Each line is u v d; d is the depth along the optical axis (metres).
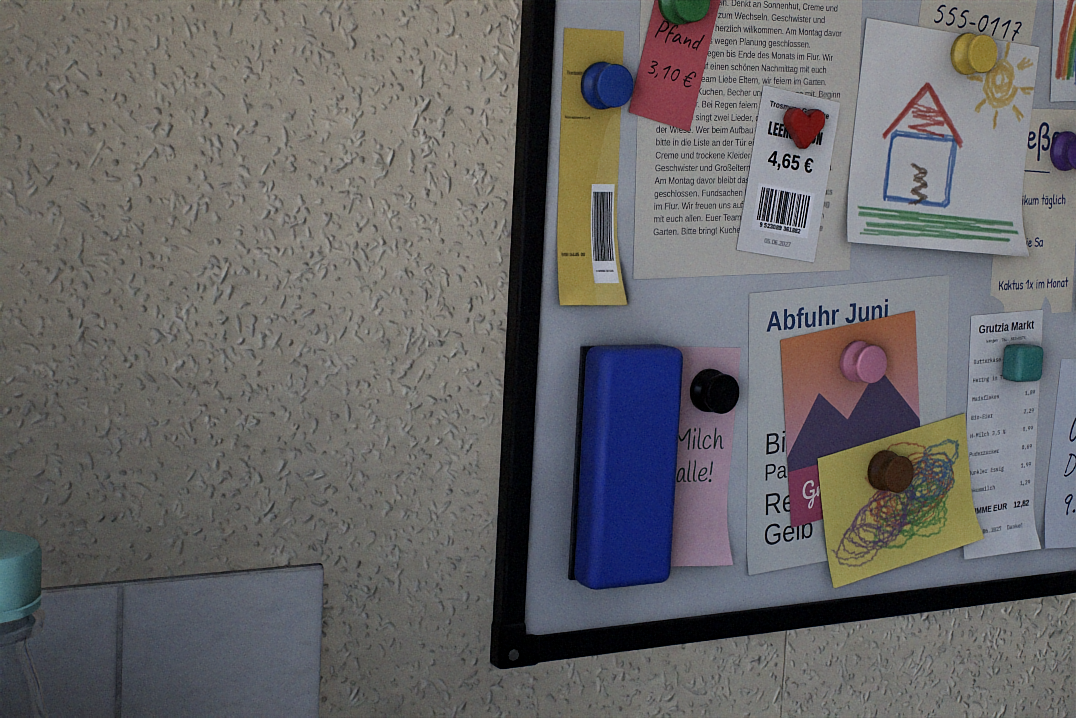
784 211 0.972
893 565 1.041
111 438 0.806
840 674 1.054
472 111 0.876
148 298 0.804
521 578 0.912
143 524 0.823
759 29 0.948
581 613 0.941
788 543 1.007
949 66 1.020
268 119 0.822
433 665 0.911
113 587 0.815
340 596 0.881
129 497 0.817
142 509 0.821
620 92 0.890
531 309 0.893
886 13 0.991
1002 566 1.100
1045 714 1.151
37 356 0.782
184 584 0.832
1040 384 1.095
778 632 1.024
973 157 1.039
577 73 0.893
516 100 0.888
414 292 0.873
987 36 1.011
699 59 0.930
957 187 1.035
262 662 0.858
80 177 0.781
